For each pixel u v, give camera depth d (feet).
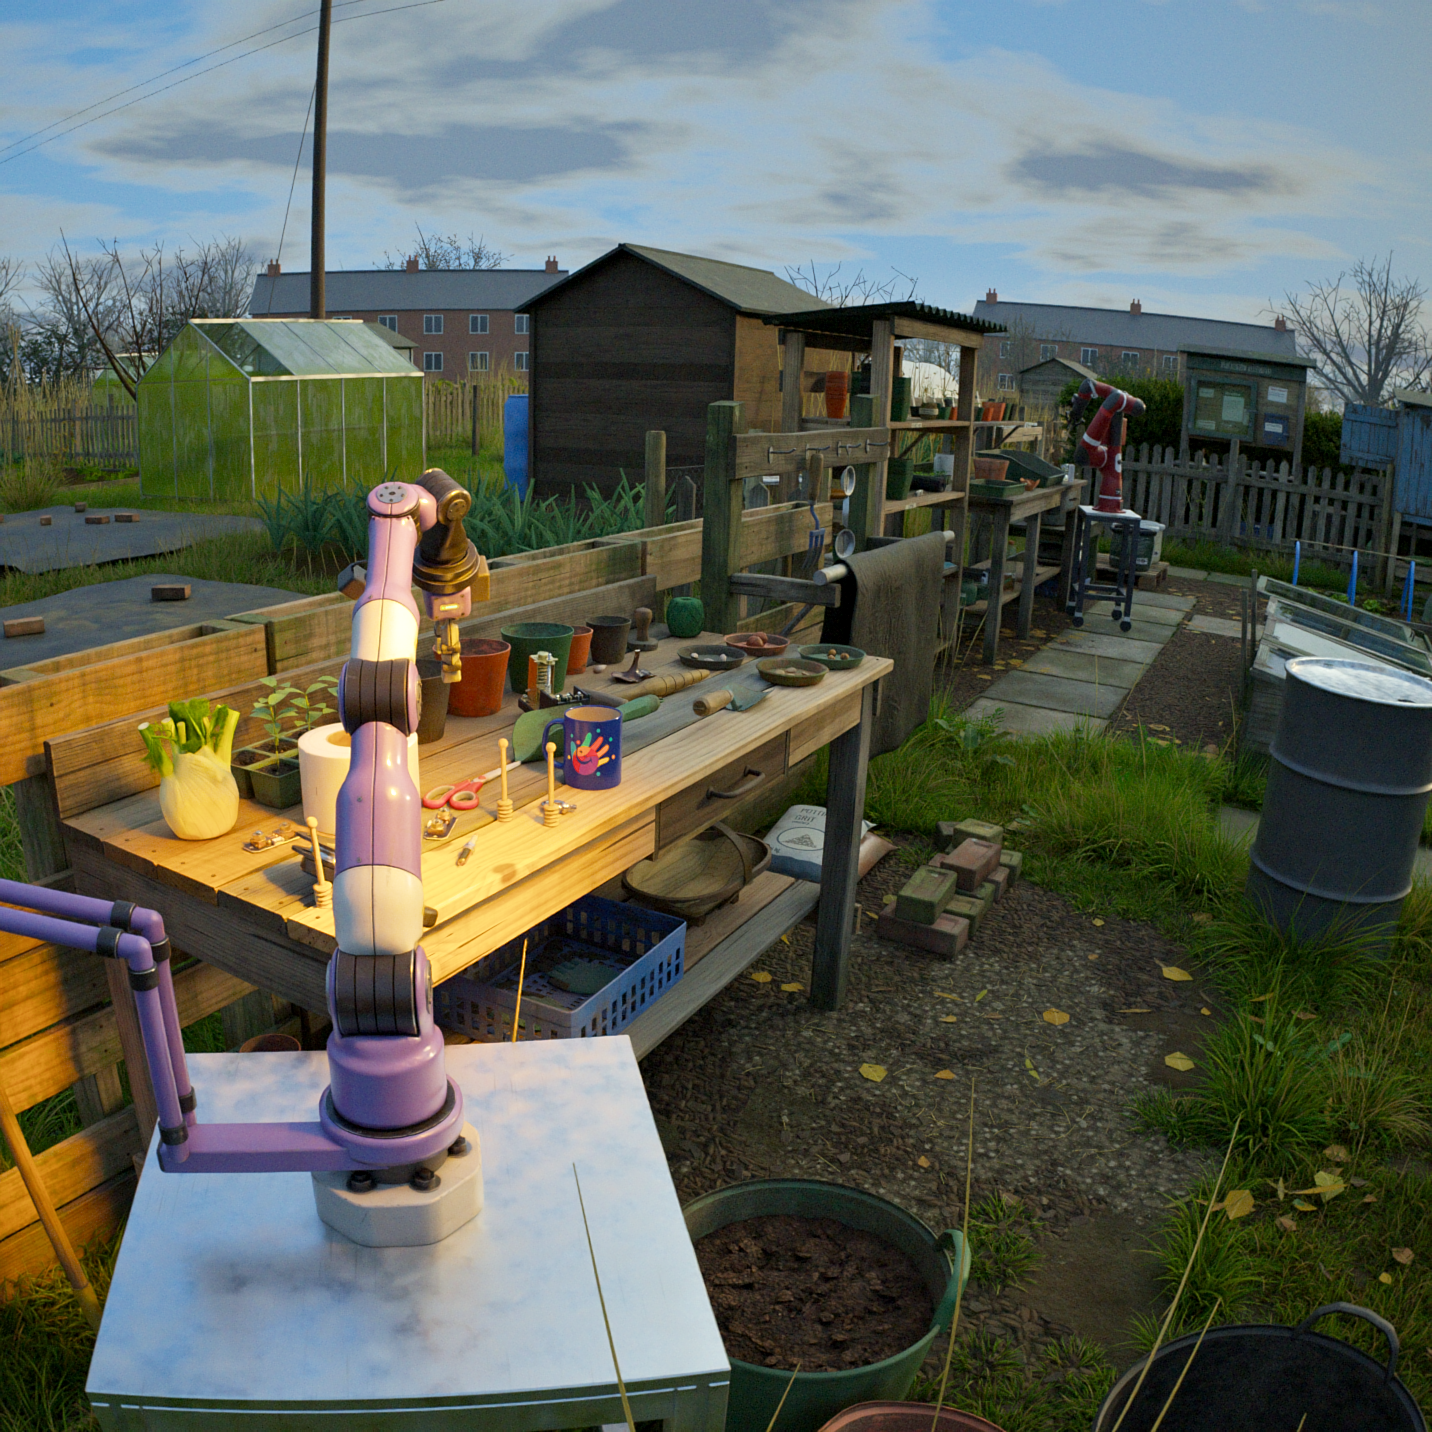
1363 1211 5.986
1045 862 11.068
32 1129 6.218
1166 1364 3.964
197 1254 2.837
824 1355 4.365
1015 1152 6.869
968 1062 7.865
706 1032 8.241
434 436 58.658
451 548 3.573
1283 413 33.274
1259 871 9.414
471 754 5.820
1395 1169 6.092
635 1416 2.584
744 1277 4.807
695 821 5.997
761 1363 4.360
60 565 24.794
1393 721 8.196
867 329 16.219
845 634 9.400
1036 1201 6.407
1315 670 9.302
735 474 8.561
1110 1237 6.054
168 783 4.552
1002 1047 8.039
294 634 6.108
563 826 4.955
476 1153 3.129
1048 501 20.254
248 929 4.233
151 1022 2.663
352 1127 2.926
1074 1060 7.850
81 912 2.718
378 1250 2.925
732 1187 5.184
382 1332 2.636
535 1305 2.762
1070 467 22.179
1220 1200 6.277
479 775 5.544
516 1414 2.520
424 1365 2.540
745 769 6.384
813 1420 4.213
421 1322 2.680
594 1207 3.142
